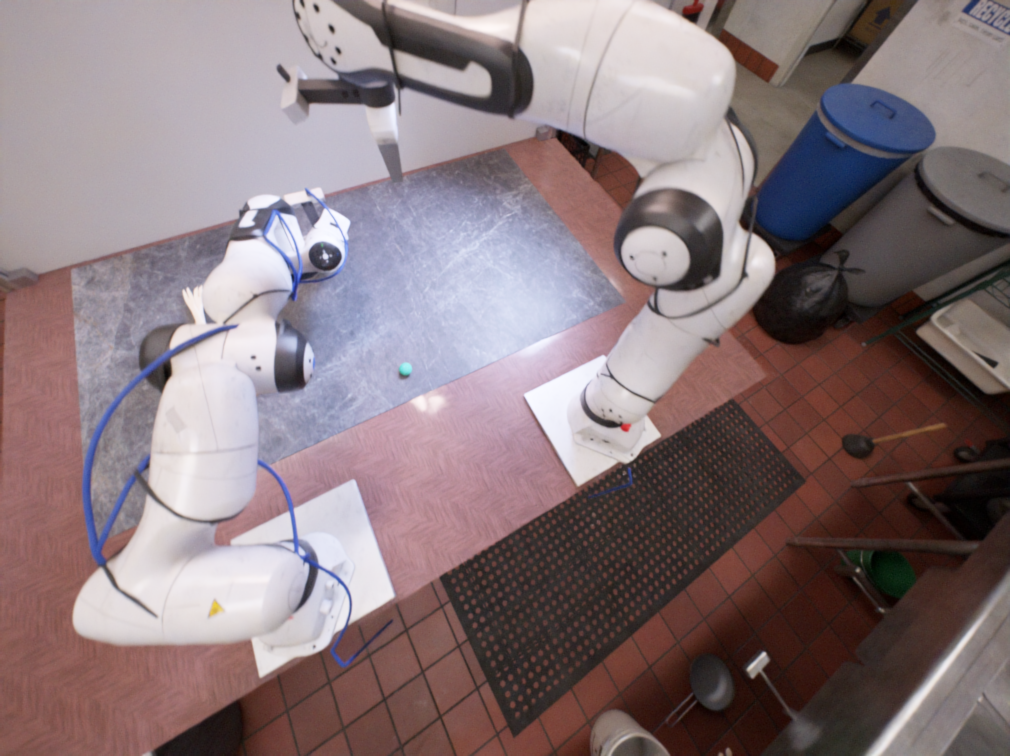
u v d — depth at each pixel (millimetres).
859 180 1892
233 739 1206
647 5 291
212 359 500
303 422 913
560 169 1420
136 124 889
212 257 1112
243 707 1298
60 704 658
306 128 1075
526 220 1281
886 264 1881
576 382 1004
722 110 304
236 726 1234
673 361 529
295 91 479
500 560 1564
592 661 1429
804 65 3755
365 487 860
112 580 412
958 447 1910
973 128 1778
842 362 2151
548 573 1555
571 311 1124
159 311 1019
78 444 853
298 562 490
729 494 1756
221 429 446
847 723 739
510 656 1417
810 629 1536
